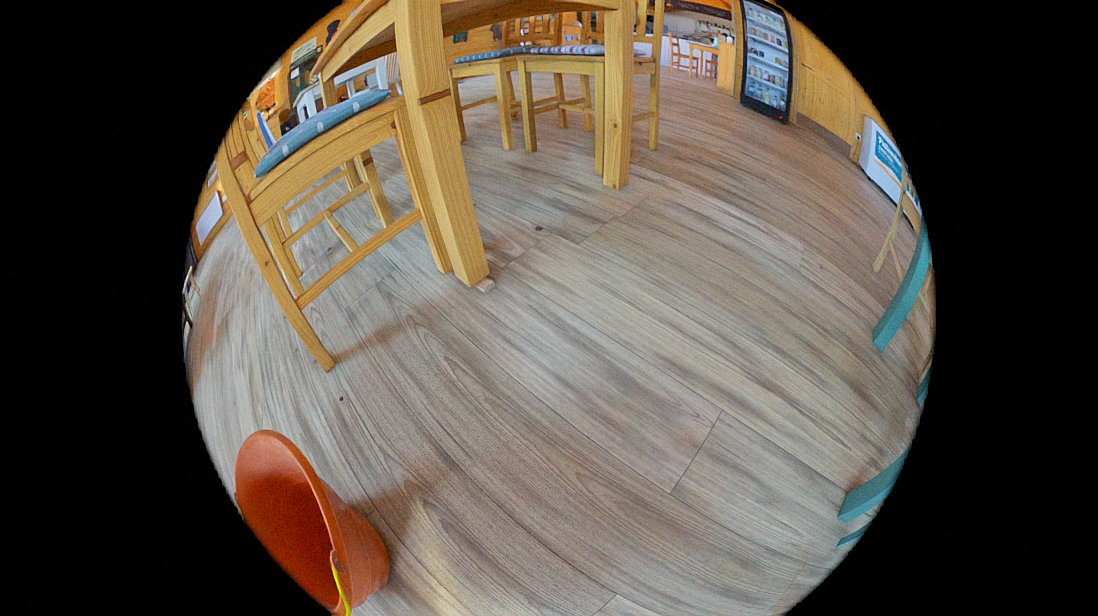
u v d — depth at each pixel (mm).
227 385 524
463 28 884
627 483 441
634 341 616
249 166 393
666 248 795
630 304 677
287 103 1923
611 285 715
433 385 568
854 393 466
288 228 949
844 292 673
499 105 1127
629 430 500
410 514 403
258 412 491
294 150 339
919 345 468
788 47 1371
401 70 356
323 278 500
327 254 889
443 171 504
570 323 651
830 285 693
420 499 424
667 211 912
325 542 323
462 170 534
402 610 263
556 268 759
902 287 395
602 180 1049
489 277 750
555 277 739
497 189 1039
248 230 302
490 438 501
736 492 402
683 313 654
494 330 648
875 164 1416
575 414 525
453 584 325
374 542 316
